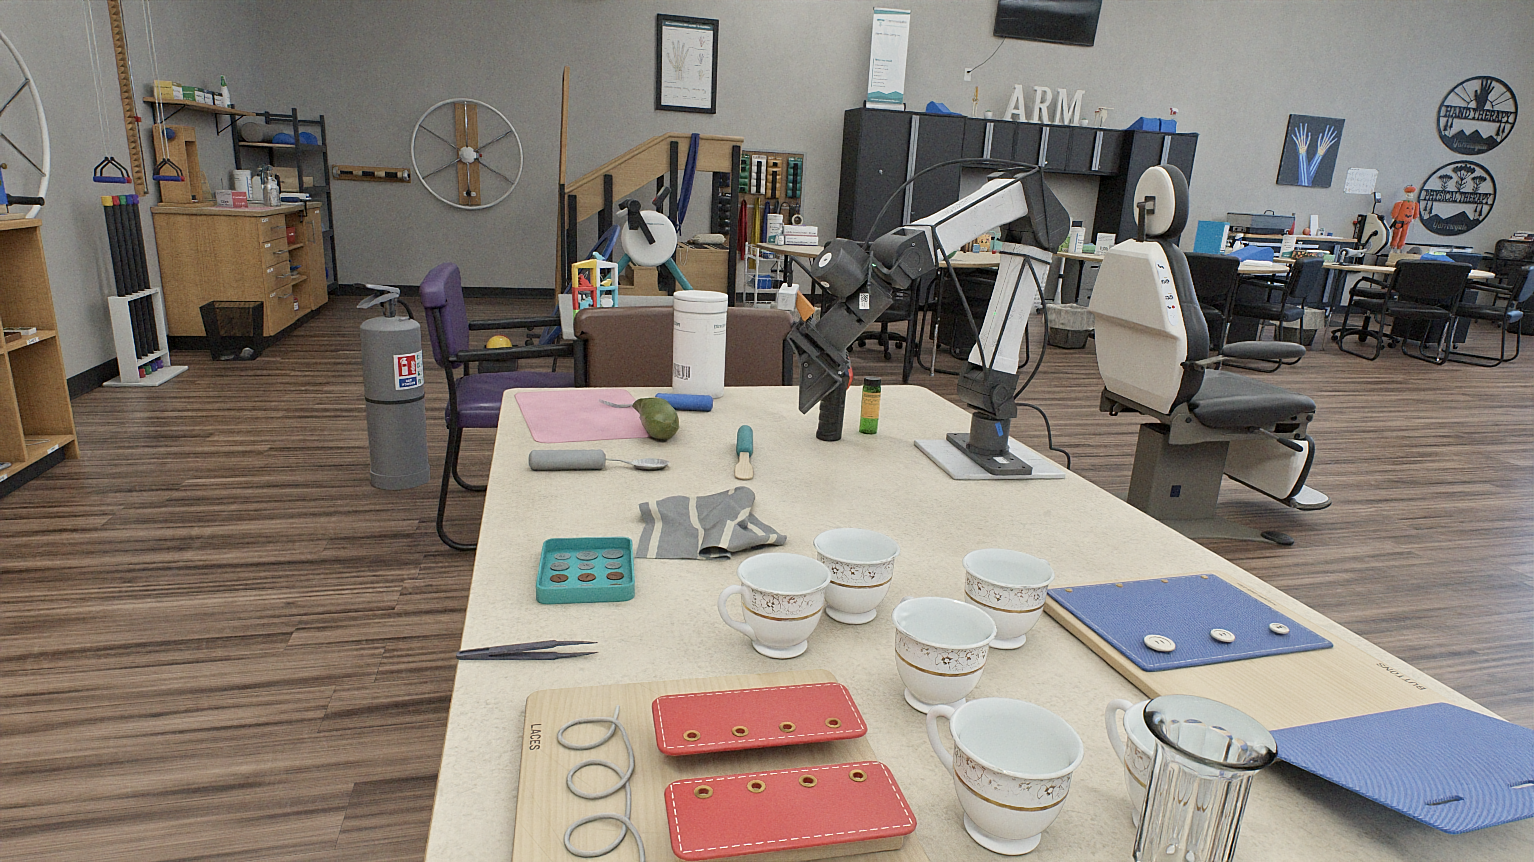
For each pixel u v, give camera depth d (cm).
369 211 753.6
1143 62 895.9
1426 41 974.6
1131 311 304.7
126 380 436.5
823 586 78.0
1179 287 287.9
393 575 253.7
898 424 162.5
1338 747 66.1
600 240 535.5
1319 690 77.4
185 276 512.0
